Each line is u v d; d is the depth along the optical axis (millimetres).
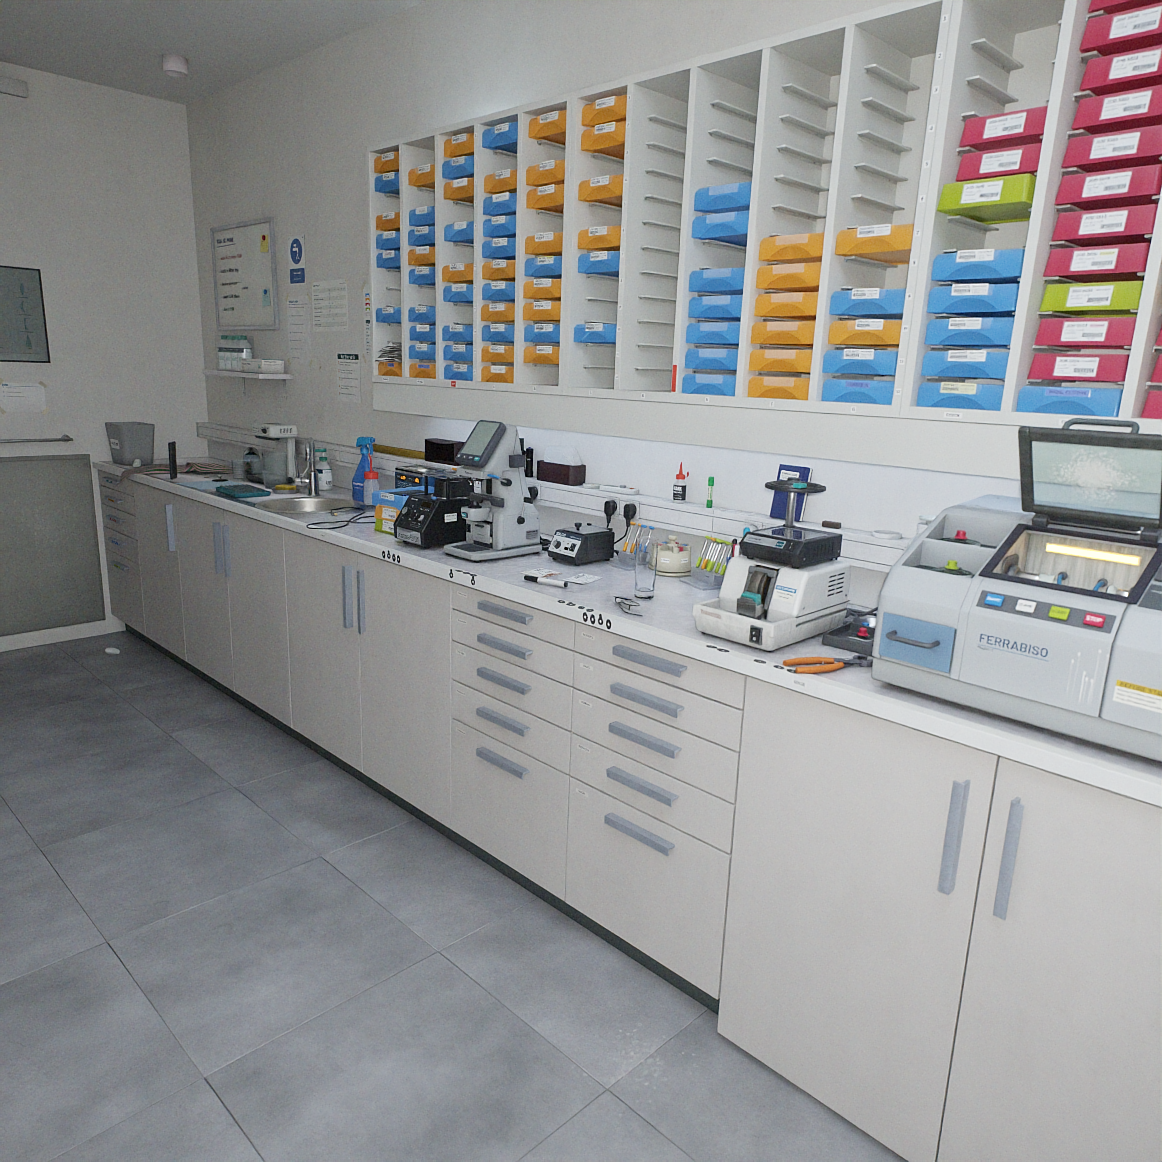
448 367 2877
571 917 2427
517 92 2841
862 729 1636
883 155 1943
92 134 4257
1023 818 1451
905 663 1598
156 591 4193
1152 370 1564
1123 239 1606
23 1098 1806
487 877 2614
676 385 2209
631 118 2191
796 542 1881
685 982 2150
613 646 2034
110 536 4554
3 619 4383
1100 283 1576
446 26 3036
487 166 2640
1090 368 1597
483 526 2625
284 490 3679
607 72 2571
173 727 3583
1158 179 1490
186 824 2853
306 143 3770
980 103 1752
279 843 2759
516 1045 1980
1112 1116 1423
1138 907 1349
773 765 1791
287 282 4055
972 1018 1566
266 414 4392
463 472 2584
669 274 2361
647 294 2354
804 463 2295
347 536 2865
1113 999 1395
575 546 2550
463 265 2740
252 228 4196
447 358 2868
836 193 1843
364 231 3560
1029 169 1620
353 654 2947
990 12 1697
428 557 2602
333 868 2635
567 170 2365
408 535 2744
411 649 2690
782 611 1872
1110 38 1503
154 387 4667
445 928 2374
